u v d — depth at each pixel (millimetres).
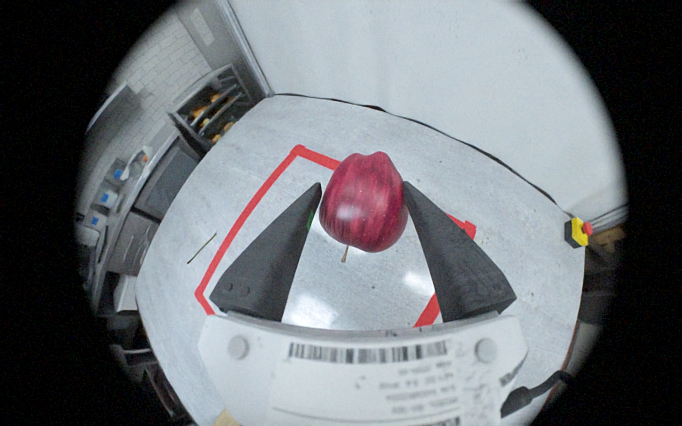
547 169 270
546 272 244
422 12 176
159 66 480
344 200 114
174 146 644
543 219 296
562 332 165
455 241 65
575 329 476
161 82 573
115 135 432
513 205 330
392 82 392
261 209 418
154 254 427
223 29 465
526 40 105
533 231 293
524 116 236
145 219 582
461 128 391
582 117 115
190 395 200
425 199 99
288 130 533
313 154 465
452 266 55
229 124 1002
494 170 377
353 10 229
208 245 400
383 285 314
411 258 327
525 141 279
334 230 118
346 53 364
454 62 247
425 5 159
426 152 422
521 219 312
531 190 335
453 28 178
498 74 203
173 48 479
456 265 54
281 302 59
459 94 309
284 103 630
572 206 250
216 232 413
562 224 274
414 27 217
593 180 159
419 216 90
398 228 119
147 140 708
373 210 111
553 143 213
